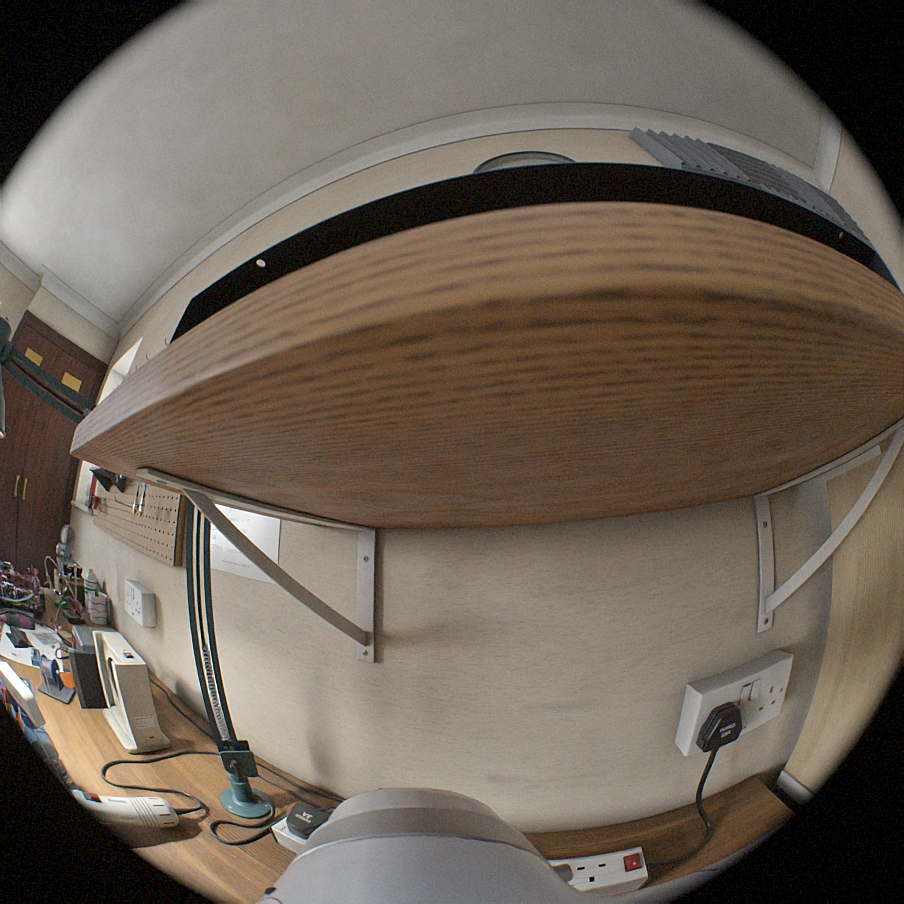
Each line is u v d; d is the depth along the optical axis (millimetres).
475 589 318
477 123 685
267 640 361
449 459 95
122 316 1289
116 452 98
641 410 61
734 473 126
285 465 105
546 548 311
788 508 221
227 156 662
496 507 192
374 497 161
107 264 867
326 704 308
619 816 145
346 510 218
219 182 761
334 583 364
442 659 299
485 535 334
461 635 304
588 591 283
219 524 173
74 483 1038
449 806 51
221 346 51
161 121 357
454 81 537
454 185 86
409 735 271
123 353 1189
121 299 1153
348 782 254
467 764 240
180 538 472
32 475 688
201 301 125
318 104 571
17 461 564
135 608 427
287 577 228
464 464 100
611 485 136
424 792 75
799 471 141
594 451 88
